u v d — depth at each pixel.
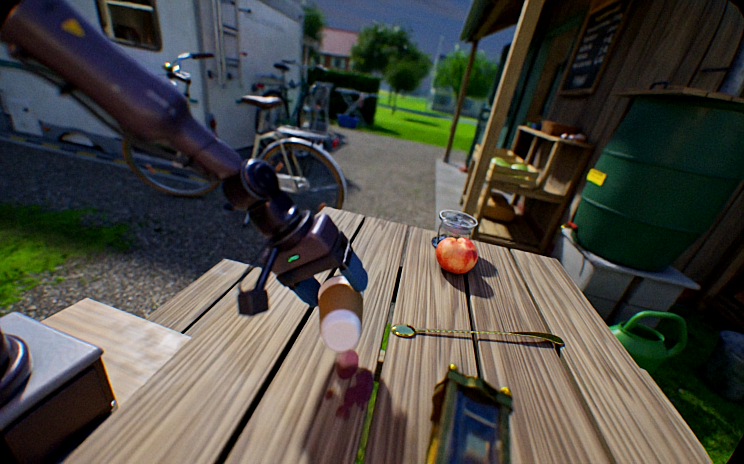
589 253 1.730
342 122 7.963
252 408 0.355
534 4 1.713
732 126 1.281
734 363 1.398
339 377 0.395
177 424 0.317
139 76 0.246
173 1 2.546
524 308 0.598
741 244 1.944
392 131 8.791
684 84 1.707
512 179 2.250
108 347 0.589
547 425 0.380
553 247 2.290
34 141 3.222
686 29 1.603
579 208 1.826
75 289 1.432
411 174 4.454
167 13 2.595
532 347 0.502
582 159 2.082
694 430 1.258
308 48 6.809
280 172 3.567
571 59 2.689
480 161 2.114
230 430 0.319
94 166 2.849
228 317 0.459
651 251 1.548
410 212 3.027
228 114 3.251
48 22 0.207
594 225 1.691
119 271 1.587
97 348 0.399
